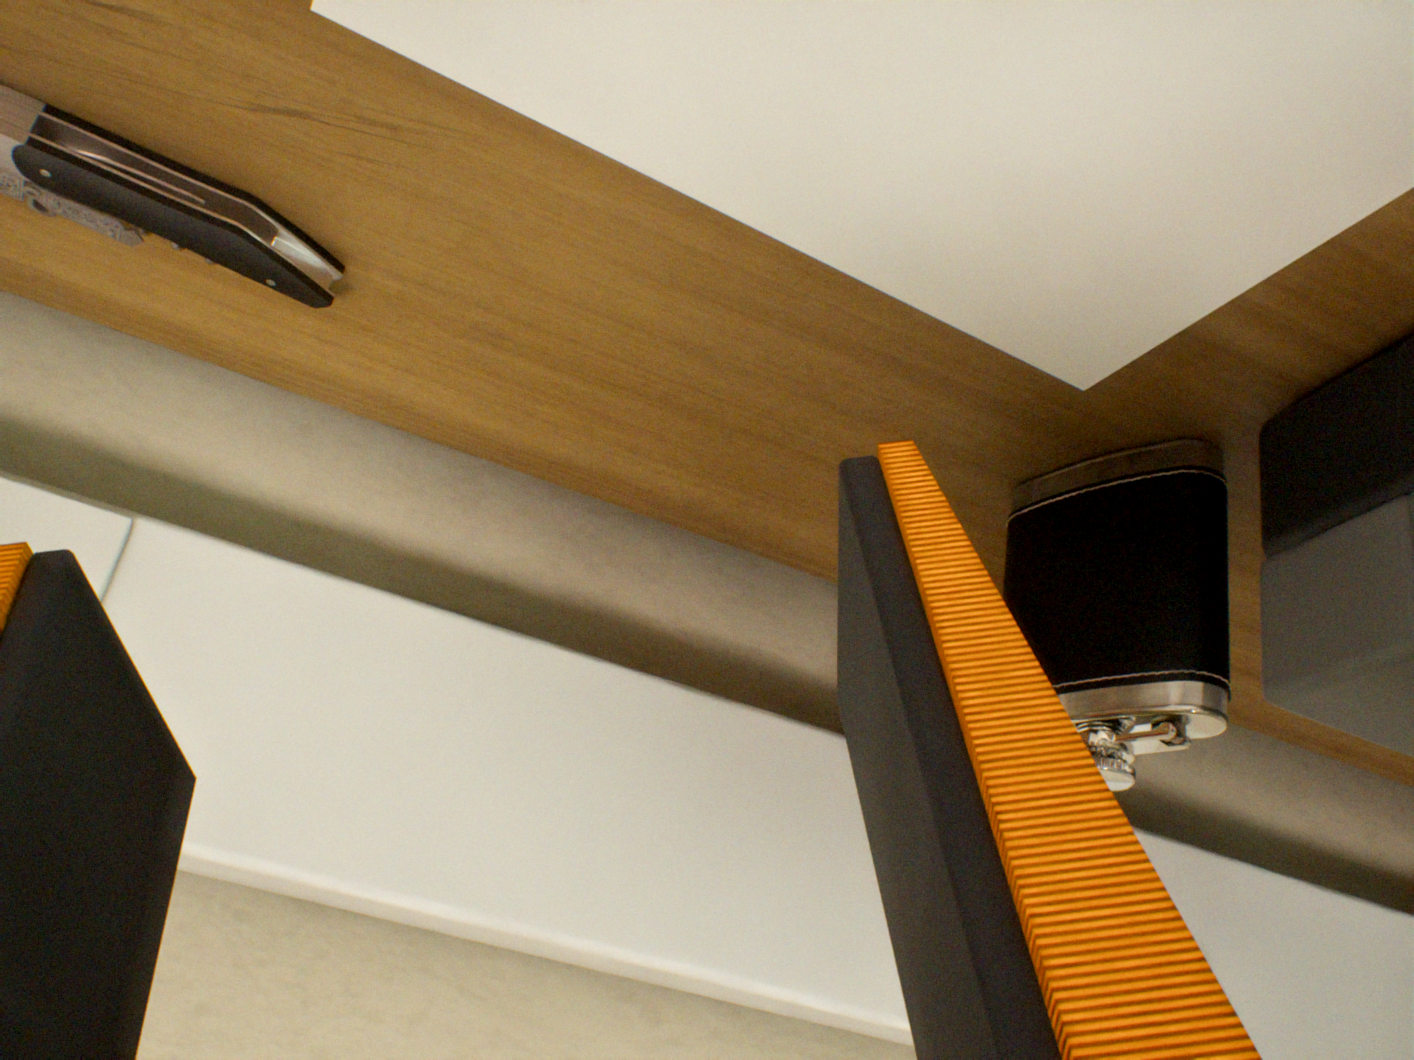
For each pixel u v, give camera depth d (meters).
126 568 0.397
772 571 0.532
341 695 0.409
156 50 0.322
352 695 0.410
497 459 0.476
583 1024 0.438
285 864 0.385
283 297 0.407
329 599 0.418
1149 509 0.388
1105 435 0.400
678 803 0.441
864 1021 0.444
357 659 0.415
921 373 0.387
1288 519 0.346
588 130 0.297
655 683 0.453
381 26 0.280
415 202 0.357
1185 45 0.251
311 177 0.355
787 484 0.458
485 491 0.494
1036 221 0.299
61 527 0.390
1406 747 0.342
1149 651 0.367
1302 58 0.249
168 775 0.073
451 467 0.492
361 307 0.405
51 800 0.059
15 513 0.386
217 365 0.451
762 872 0.444
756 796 0.453
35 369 0.444
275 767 0.394
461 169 0.342
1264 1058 0.498
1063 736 0.051
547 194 0.345
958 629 0.055
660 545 0.515
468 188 0.348
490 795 0.417
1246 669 0.527
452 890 0.401
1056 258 0.308
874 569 0.059
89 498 0.401
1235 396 0.372
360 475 0.476
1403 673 0.306
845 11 0.257
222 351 0.442
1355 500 0.327
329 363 0.437
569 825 0.423
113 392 0.451
